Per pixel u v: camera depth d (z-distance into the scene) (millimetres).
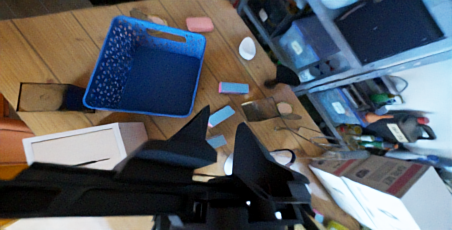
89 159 220
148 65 380
